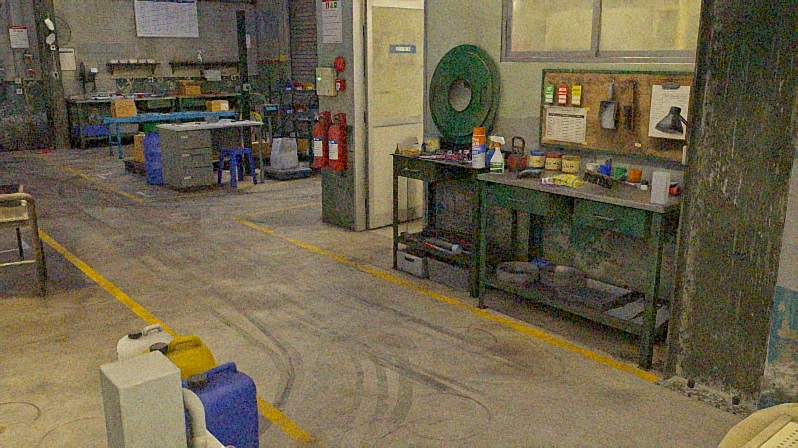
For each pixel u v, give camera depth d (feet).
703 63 9.679
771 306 9.625
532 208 12.542
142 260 17.301
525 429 9.452
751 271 9.763
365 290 15.055
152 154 27.043
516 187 12.759
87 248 18.391
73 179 28.675
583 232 13.878
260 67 45.659
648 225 10.900
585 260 13.949
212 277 15.962
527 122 14.540
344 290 15.058
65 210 22.922
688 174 10.000
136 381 2.081
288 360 11.608
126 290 15.091
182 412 2.194
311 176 29.253
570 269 13.911
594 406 10.066
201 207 23.327
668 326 10.566
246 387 8.460
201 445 2.342
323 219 21.360
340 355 11.797
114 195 25.367
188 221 21.361
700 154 10.067
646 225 10.873
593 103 13.162
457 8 15.576
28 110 36.970
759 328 9.804
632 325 11.382
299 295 14.751
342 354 11.836
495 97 14.916
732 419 9.698
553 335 12.616
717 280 10.171
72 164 32.641
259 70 45.825
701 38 9.513
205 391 8.200
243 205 23.623
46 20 35.074
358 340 12.415
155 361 2.216
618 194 11.403
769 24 9.067
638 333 11.239
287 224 20.952
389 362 11.523
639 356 11.730
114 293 14.899
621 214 11.124
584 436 9.275
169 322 13.274
